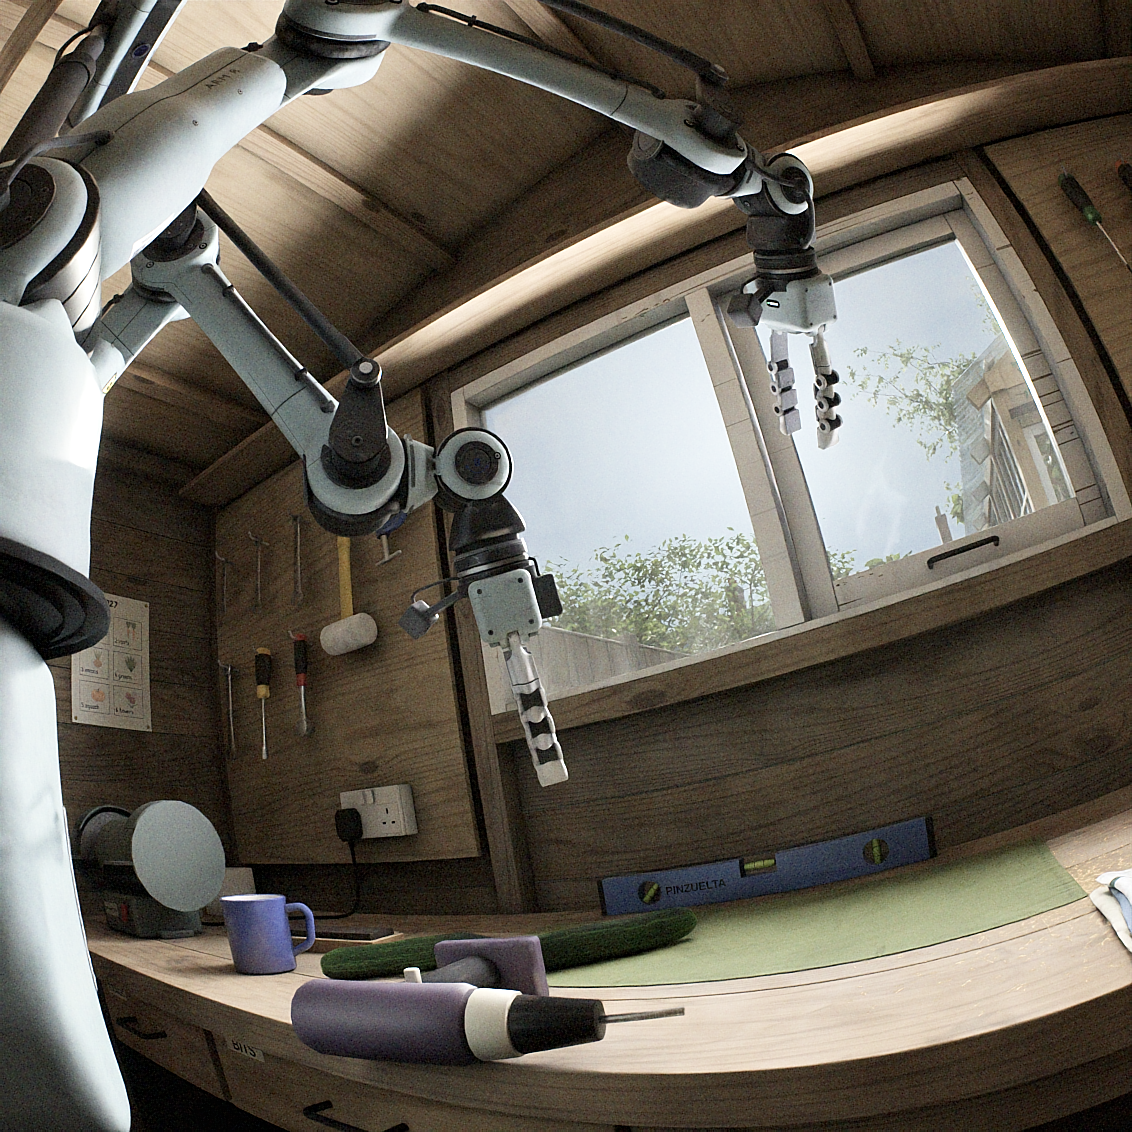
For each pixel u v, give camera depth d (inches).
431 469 23.88
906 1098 9.64
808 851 31.44
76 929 9.56
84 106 22.69
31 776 8.64
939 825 31.50
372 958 25.77
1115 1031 7.55
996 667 31.52
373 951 26.09
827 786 35.28
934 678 33.30
